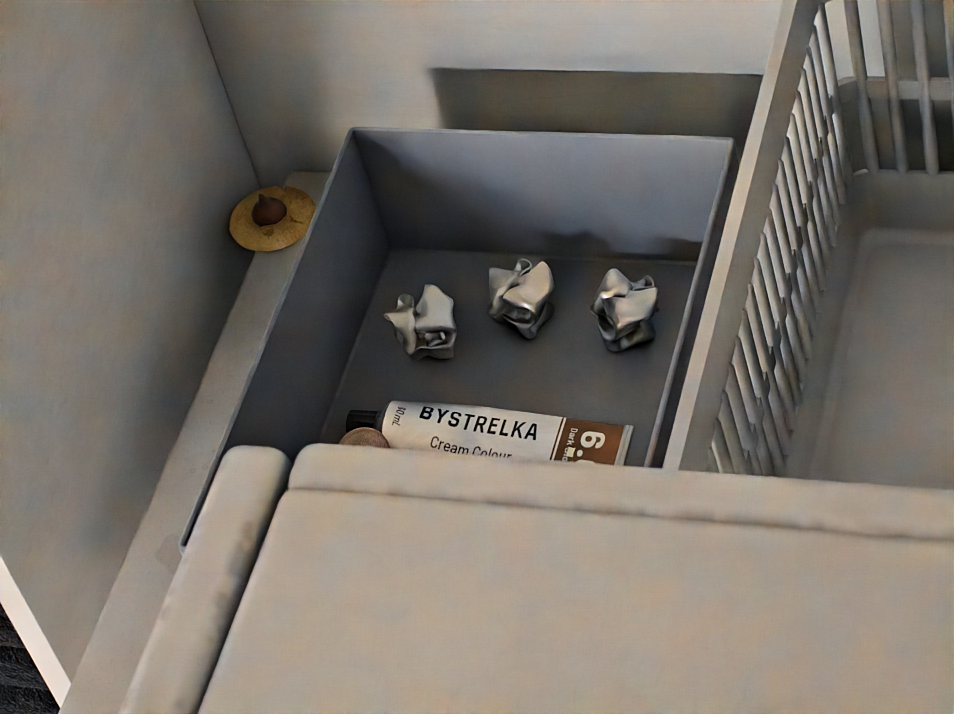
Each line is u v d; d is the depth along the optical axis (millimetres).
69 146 1248
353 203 1332
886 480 1206
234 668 813
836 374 1259
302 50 1393
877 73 1294
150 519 1294
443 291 1362
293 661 810
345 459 868
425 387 1314
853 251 1310
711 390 1031
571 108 1373
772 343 1137
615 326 1281
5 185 1187
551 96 1370
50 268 1236
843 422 1237
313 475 866
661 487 829
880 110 1314
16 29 1189
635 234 1331
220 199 1434
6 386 1200
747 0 1279
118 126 1301
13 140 1192
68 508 1271
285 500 861
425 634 807
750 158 1099
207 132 1411
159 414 1371
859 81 1248
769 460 1129
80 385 1276
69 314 1259
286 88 1421
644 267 1342
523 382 1302
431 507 844
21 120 1199
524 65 1357
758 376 1108
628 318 1280
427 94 1394
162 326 1368
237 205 1443
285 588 833
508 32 1340
